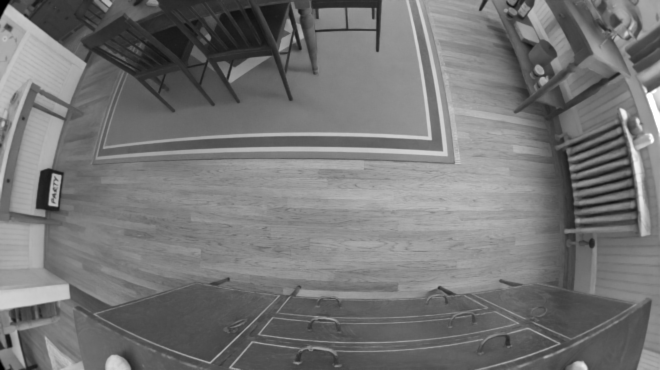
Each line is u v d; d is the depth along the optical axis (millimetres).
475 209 1239
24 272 909
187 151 1345
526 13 1184
